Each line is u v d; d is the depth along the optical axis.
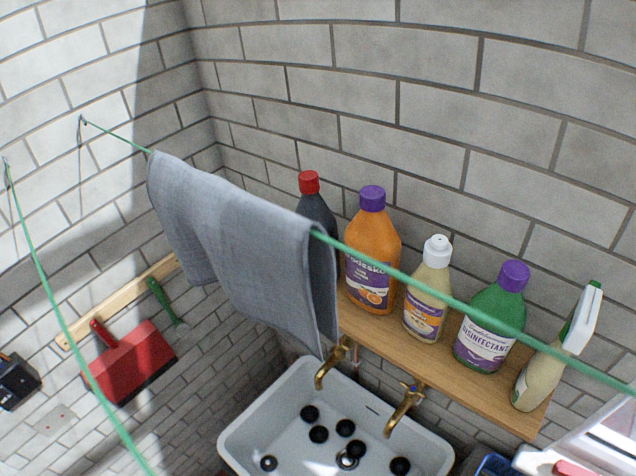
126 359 0.834
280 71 0.583
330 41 0.478
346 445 1.107
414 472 1.049
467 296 0.589
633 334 0.381
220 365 1.261
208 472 1.512
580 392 0.505
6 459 0.645
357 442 1.125
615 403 0.487
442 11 0.347
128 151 0.703
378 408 1.000
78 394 0.805
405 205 0.573
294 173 0.732
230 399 1.405
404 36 0.400
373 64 0.456
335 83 0.522
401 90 0.453
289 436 1.201
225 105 0.758
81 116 0.559
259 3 0.516
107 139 0.654
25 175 0.544
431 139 0.467
